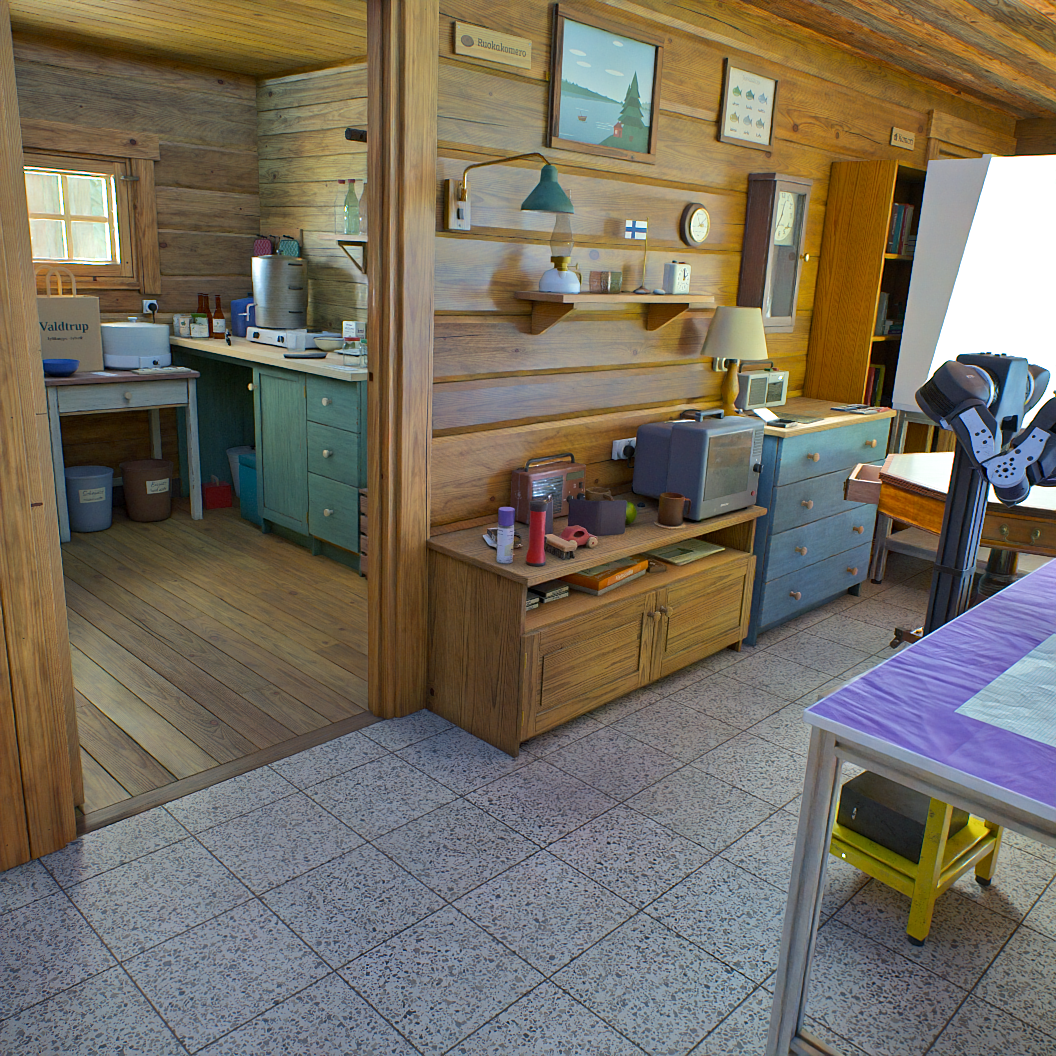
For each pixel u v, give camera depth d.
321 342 4.527
